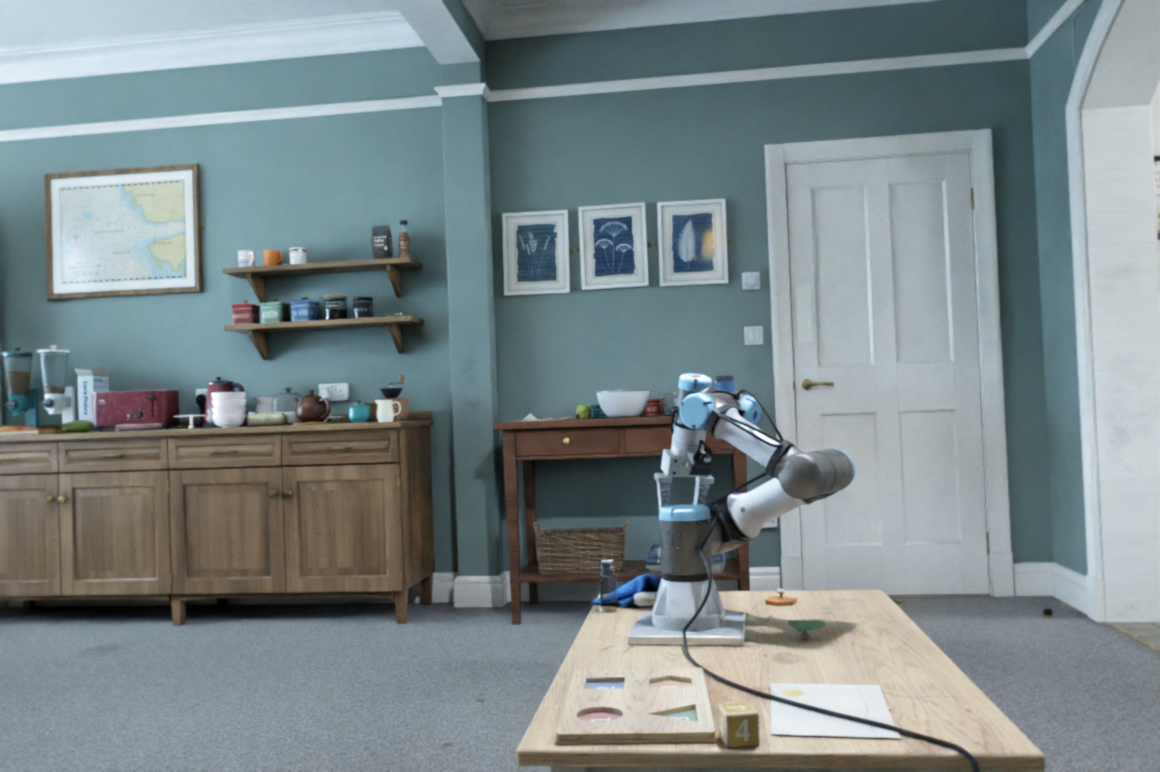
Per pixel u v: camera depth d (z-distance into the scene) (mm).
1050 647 3418
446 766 2480
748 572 3980
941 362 4388
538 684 3194
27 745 2769
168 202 4884
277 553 4244
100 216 4932
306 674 3428
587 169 4614
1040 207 4292
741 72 4501
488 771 2435
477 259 4555
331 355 4767
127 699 3198
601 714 1226
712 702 1275
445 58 4516
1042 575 4297
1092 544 3825
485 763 2491
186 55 4864
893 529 4404
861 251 4453
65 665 3689
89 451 4377
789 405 4459
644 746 1119
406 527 4241
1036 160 4318
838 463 1608
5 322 5003
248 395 4821
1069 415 4051
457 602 4523
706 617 1618
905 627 1652
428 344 4703
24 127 5006
